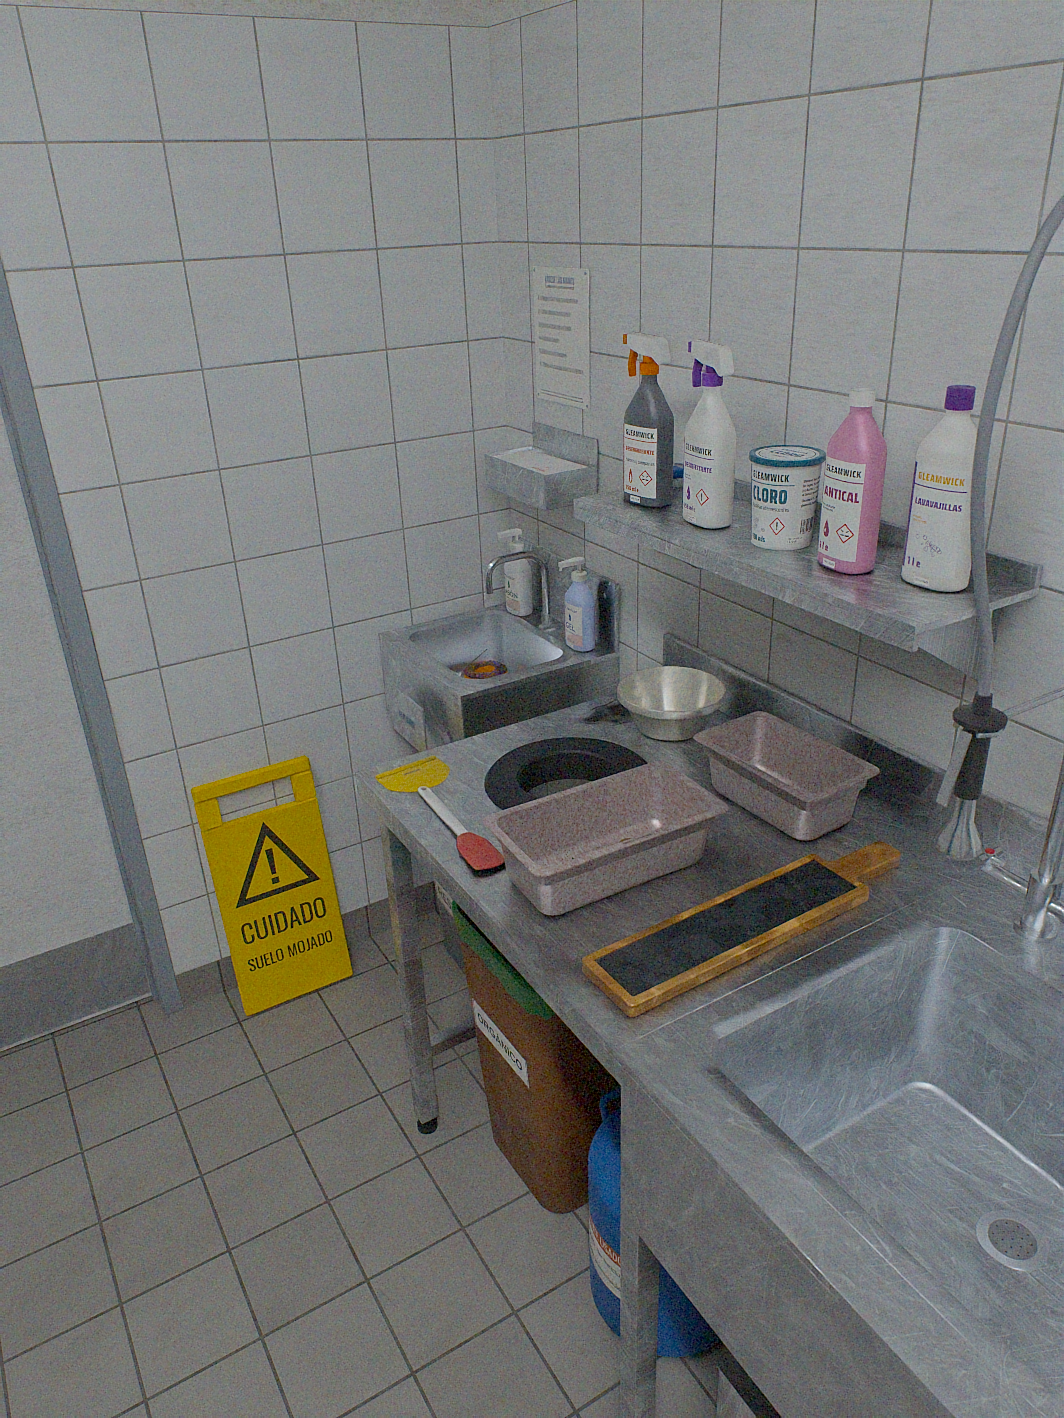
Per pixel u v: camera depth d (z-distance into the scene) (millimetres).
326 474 2274
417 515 2425
